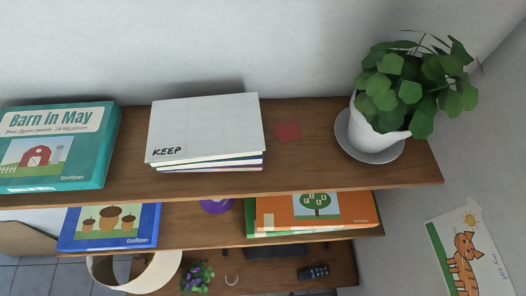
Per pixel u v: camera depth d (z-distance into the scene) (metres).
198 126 0.478
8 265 1.808
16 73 0.485
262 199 0.718
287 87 0.581
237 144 0.460
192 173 0.510
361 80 0.409
